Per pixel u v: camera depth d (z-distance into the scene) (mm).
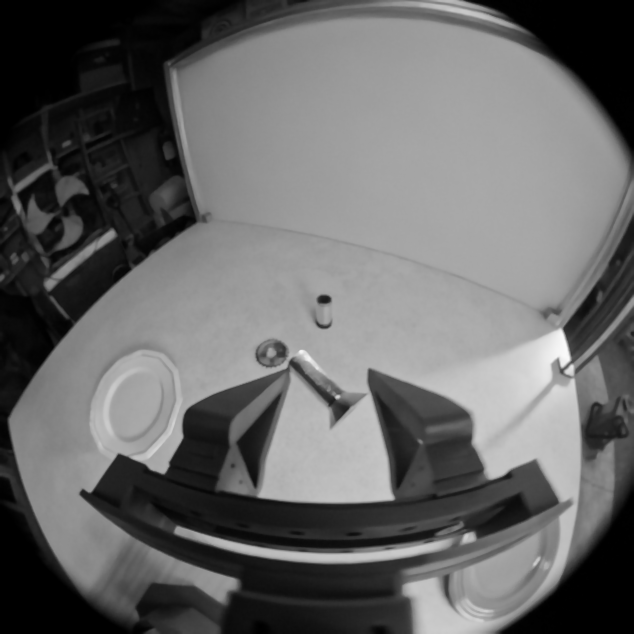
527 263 472
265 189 731
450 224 539
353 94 397
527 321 505
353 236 723
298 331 510
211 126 599
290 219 783
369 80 352
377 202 603
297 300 574
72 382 405
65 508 191
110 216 1069
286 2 436
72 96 535
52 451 268
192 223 1406
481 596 117
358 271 646
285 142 573
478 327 500
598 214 241
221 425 68
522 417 335
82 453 291
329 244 746
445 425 63
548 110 179
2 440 526
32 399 343
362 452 340
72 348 481
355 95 397
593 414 853
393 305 555
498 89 223
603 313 576
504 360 431
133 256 1883
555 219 345
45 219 665
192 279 654
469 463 53
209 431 67
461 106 306
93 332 523
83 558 130
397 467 87
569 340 825
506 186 382
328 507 51
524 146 285
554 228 361
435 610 130
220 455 63
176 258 748
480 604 104
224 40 310
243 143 620
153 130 1604
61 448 282
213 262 707
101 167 1162
